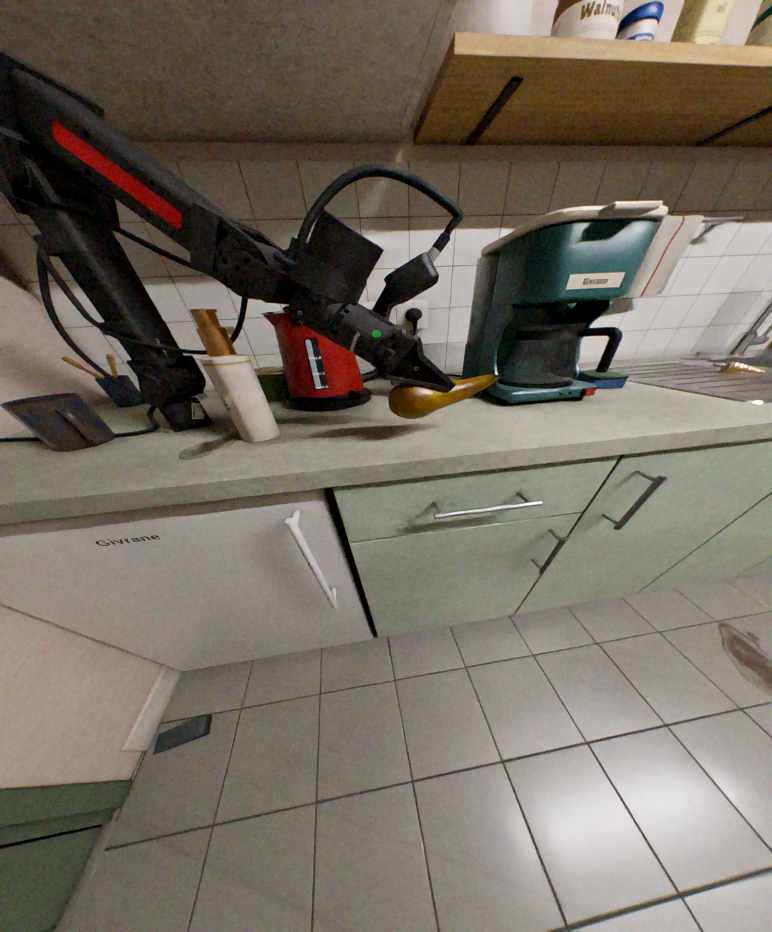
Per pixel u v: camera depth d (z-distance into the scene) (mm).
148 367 381
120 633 550
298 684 749
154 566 418
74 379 652
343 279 252
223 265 258
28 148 248
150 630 560
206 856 510
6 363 525
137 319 348
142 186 241
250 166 512
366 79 384
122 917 460
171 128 453
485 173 563
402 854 500
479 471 361
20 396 537
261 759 621
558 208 618
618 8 376
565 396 484
